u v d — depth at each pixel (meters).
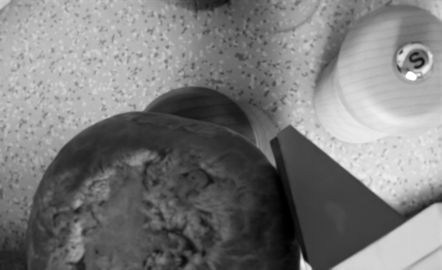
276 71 0.357
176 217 0.081
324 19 0.353
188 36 0.365
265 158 0.093
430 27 0.184
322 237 0.072
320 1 0.354
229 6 0.362
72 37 0.376
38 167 0.379
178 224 0.080
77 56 0.376
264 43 0.358
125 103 0.370
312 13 0.354
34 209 0.093
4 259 0.336
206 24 0.364
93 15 0.375
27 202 0.380
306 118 0.354
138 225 0.082
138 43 0.370
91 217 0.084
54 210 0.088
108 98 0.372
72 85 0.376
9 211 0.382
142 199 0.083
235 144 0.091
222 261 0.080
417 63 0.171
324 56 0.353
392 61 0.178
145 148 0.087
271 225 0.084
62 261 0.084
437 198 0.342
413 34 0.185
